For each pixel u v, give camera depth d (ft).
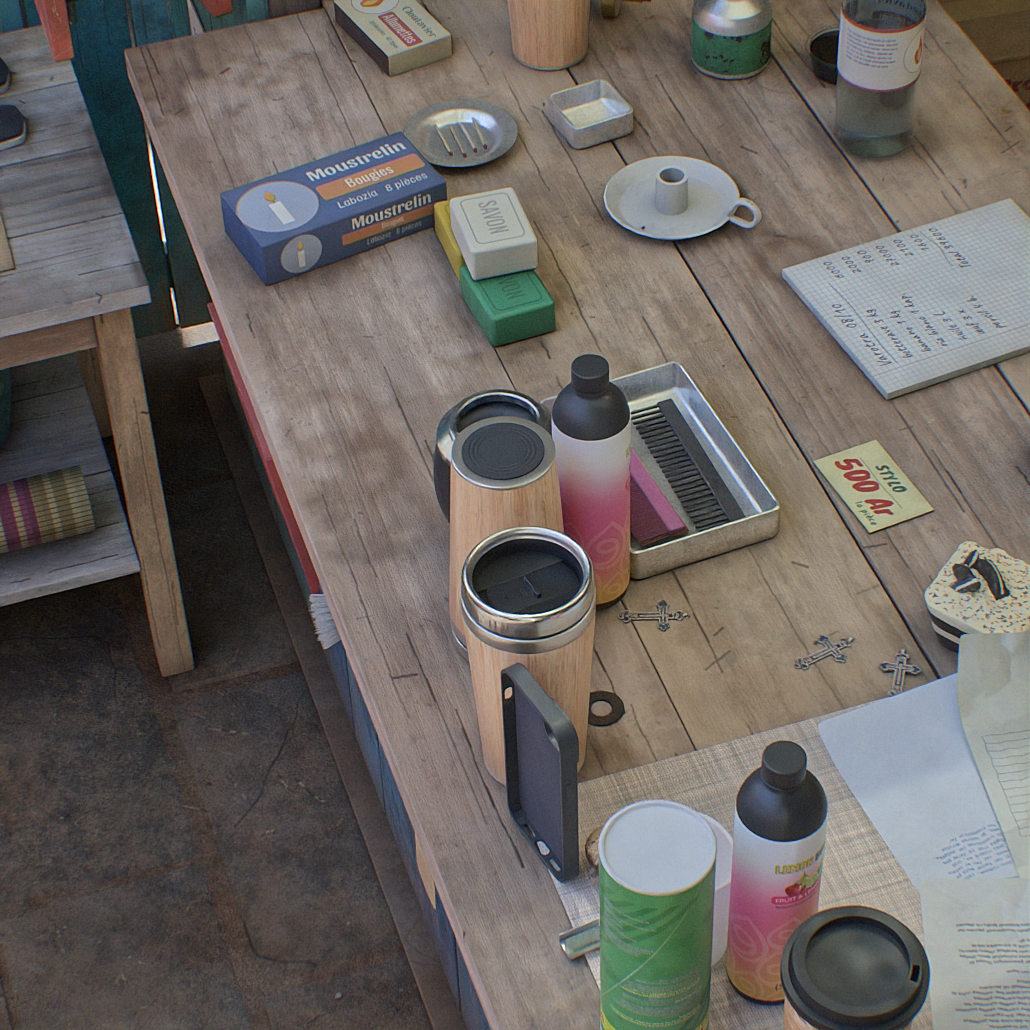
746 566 5.897
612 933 4.645
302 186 6.780
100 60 9.925
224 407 10.746
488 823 5.366
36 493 9.059
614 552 5.683
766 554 5.924
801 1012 4.413
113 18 9.815
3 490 9.067
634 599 5.830
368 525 6.029
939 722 5.510
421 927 8.756
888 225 6.818
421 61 7.404
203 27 8.691
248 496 10.345
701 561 5.913
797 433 6.226
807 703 5.586
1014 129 7.122
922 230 6.754
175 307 11.249
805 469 6.130
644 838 4.590
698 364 6.420
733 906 4.849
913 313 6.504
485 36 7.527
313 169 6.835
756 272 6.685
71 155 8.811
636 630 5.764
